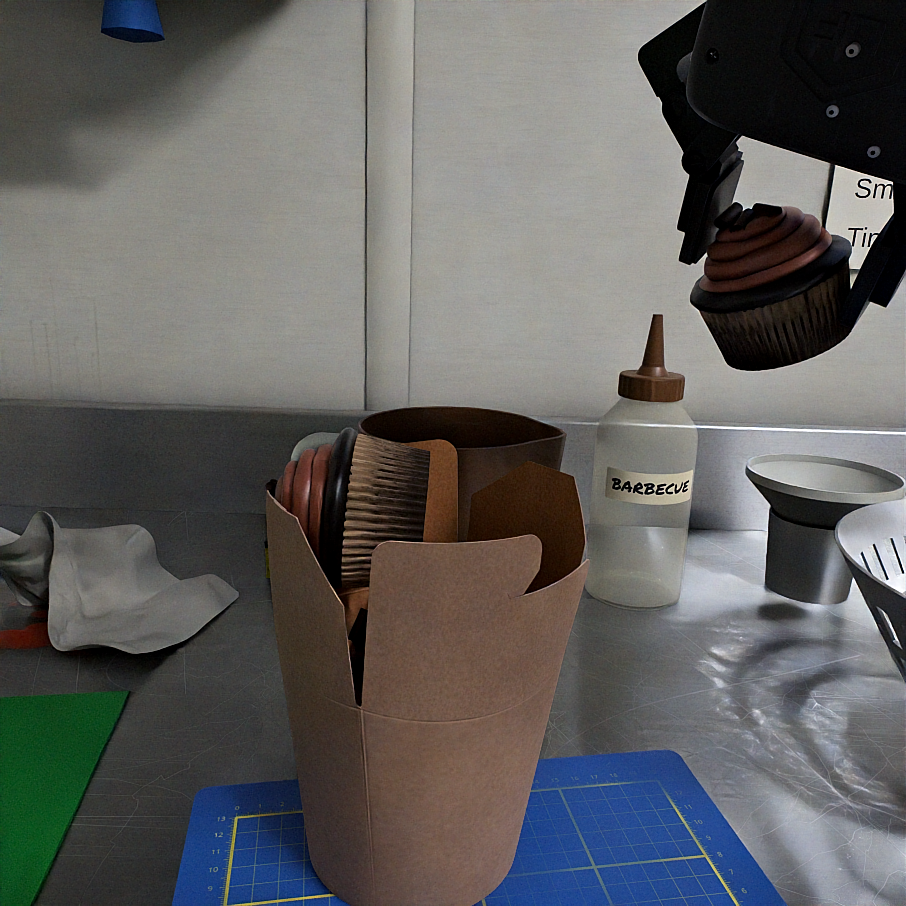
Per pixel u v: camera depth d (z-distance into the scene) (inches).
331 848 12.23
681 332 29.06
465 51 26.84
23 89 27.41
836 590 23.68
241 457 29.50
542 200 27.99
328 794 11.82
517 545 10.28
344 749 11.19
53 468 29.74
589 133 27.41
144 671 19.02
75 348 29.62
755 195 27.83
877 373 29.31
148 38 22.85
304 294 28.96
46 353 29.69
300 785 12.80
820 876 13.44
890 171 10.53
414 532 11.77
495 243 28.39
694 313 28.88
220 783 15.22
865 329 28.92
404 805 11.28
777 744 16.96
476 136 27.50
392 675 10.43
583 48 26.75
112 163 27.95
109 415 29.19
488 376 29.60
